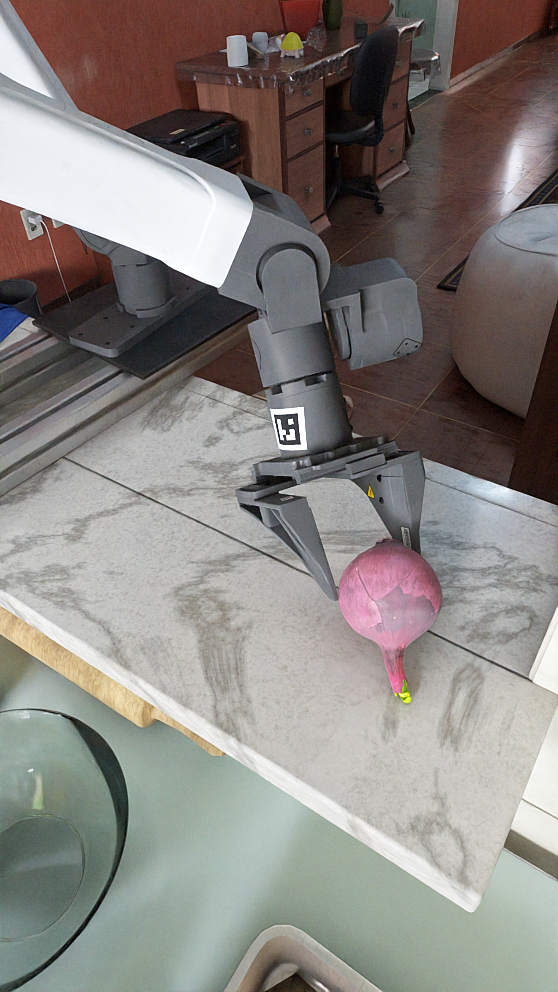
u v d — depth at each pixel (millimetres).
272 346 461
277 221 387
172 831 603
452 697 444
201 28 3045
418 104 5180
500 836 380
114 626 499
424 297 2890
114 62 2722
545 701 439
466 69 5678
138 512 587
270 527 494
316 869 575
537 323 1936
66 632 497
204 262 395
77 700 703
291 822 604
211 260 394
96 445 659
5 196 354
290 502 438
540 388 1688
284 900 558
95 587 527
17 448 600
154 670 469
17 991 521
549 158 4131
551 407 1703
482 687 449
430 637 479
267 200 417
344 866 575
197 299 775
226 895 563
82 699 704
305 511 442
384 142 3727
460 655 467
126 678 474
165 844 595
